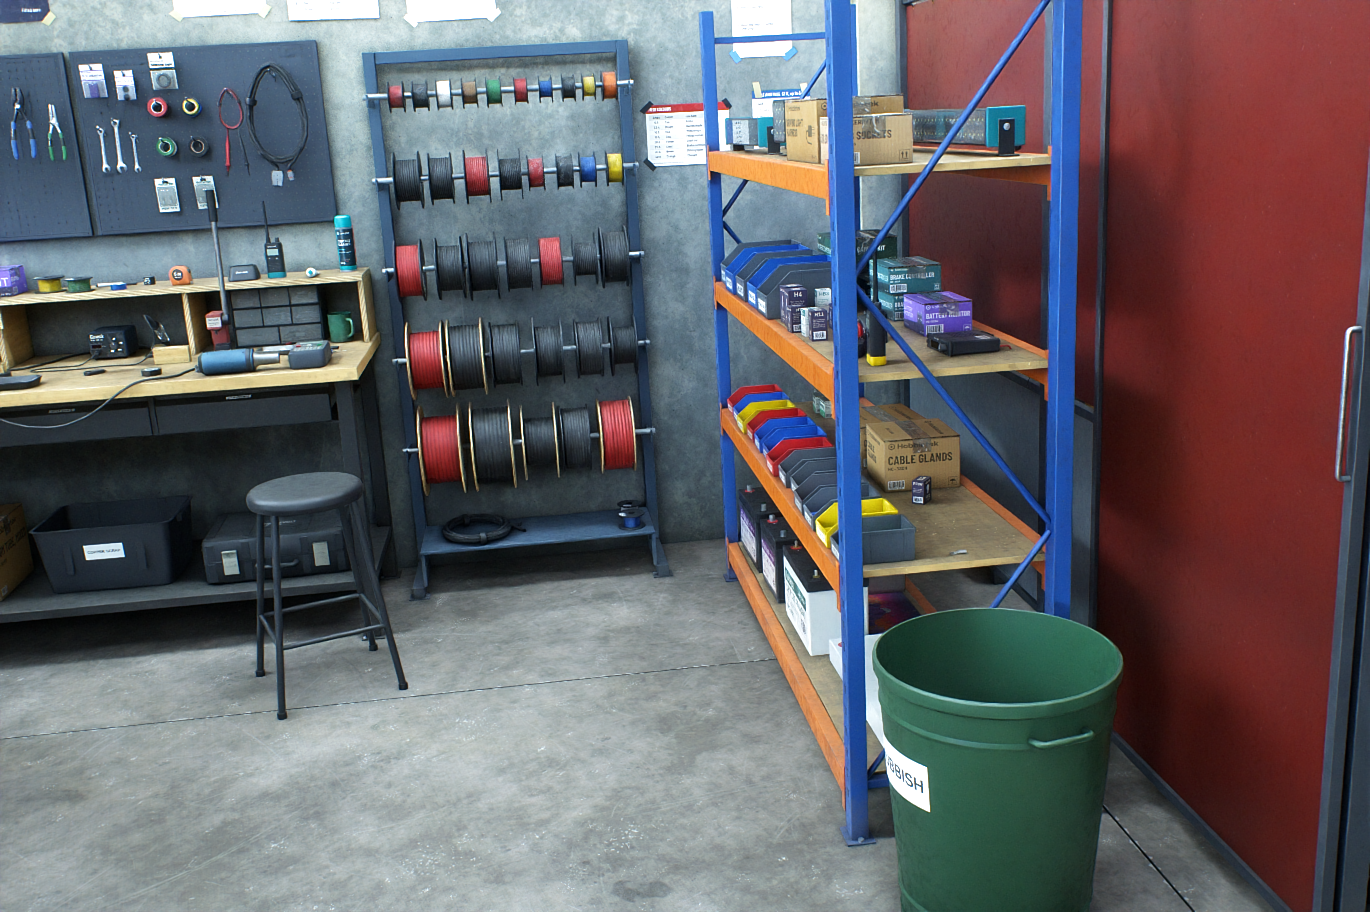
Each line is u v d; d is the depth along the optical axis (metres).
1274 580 2.453
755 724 3.529
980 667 2.772
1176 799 2.903
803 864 2.865
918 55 4.483
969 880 2.457
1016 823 2.392
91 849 3.091
